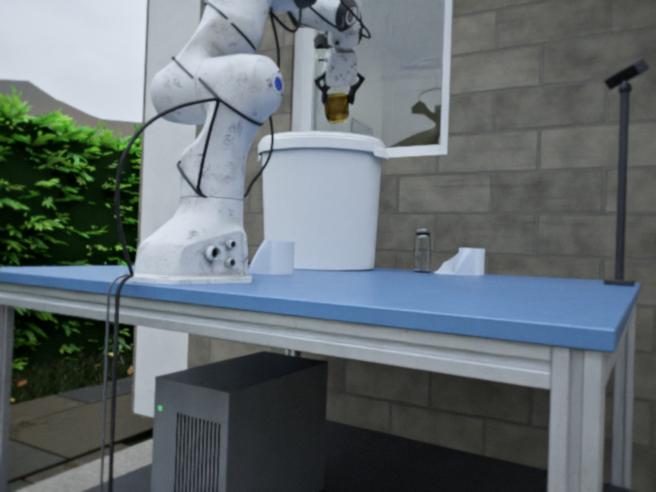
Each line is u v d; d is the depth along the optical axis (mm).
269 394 1116
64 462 2302
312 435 1263
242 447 1046
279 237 1497
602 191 1631
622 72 1233
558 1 1703
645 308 1570
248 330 709
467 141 1831
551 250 1696
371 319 604
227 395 1010
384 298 705
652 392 1557
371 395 1979
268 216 1537
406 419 1913
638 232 1583
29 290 969
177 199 2465
